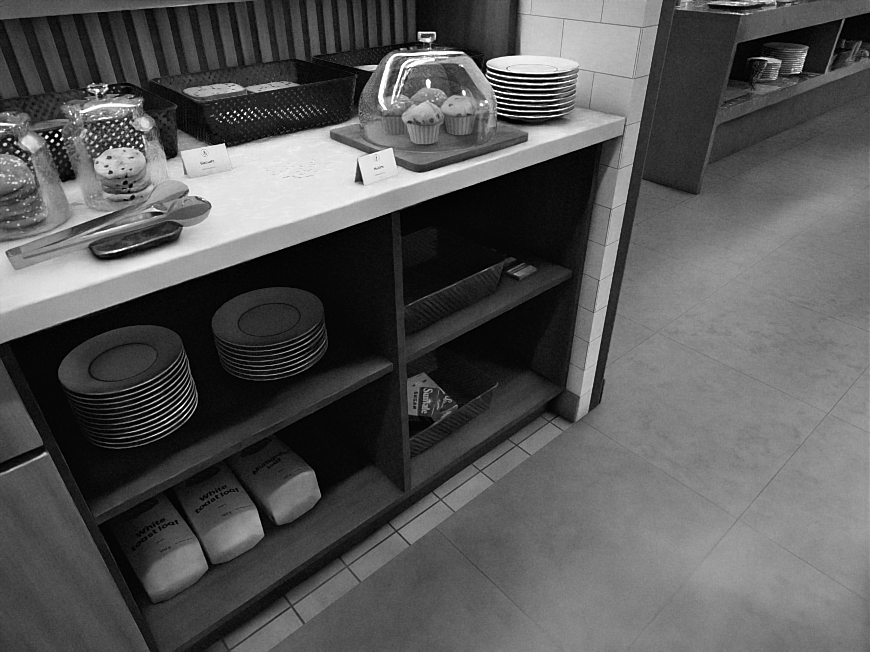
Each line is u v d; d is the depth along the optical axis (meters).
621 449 1.731
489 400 1.667
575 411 1.796
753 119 3.983
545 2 1.372
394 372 1.256
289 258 1.450
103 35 1.185
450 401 1.666
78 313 0.712
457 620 1.304
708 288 2.503
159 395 1.018
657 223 3.058
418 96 1.181
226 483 1.331
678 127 3.313
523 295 1.473
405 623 1.299
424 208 1.937
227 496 1.293
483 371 1.847
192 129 1.186
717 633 1.278
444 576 1.393
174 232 0.787
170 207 0.779
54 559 0.860
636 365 2.064
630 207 1.501
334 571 1.406
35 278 0.717
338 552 1.430
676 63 3.192
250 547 1.304
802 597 1.346
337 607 1.331
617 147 1.369
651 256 2.750
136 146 1.036
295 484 1.333
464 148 1.084
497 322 1.900
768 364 2.065
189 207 0.788
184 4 0.953
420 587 1.370
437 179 1.015
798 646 1.254
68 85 1.181
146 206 0.829
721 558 1.430
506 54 1.469
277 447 1.424
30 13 0.831
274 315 1.232
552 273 1.567
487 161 1.080
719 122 3.199
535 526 1.509
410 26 1.647
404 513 1.544
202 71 1.304
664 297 2.444
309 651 1.250
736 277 2.581
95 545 0.899
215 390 1.174
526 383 1.797
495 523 1.517
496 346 1.950
